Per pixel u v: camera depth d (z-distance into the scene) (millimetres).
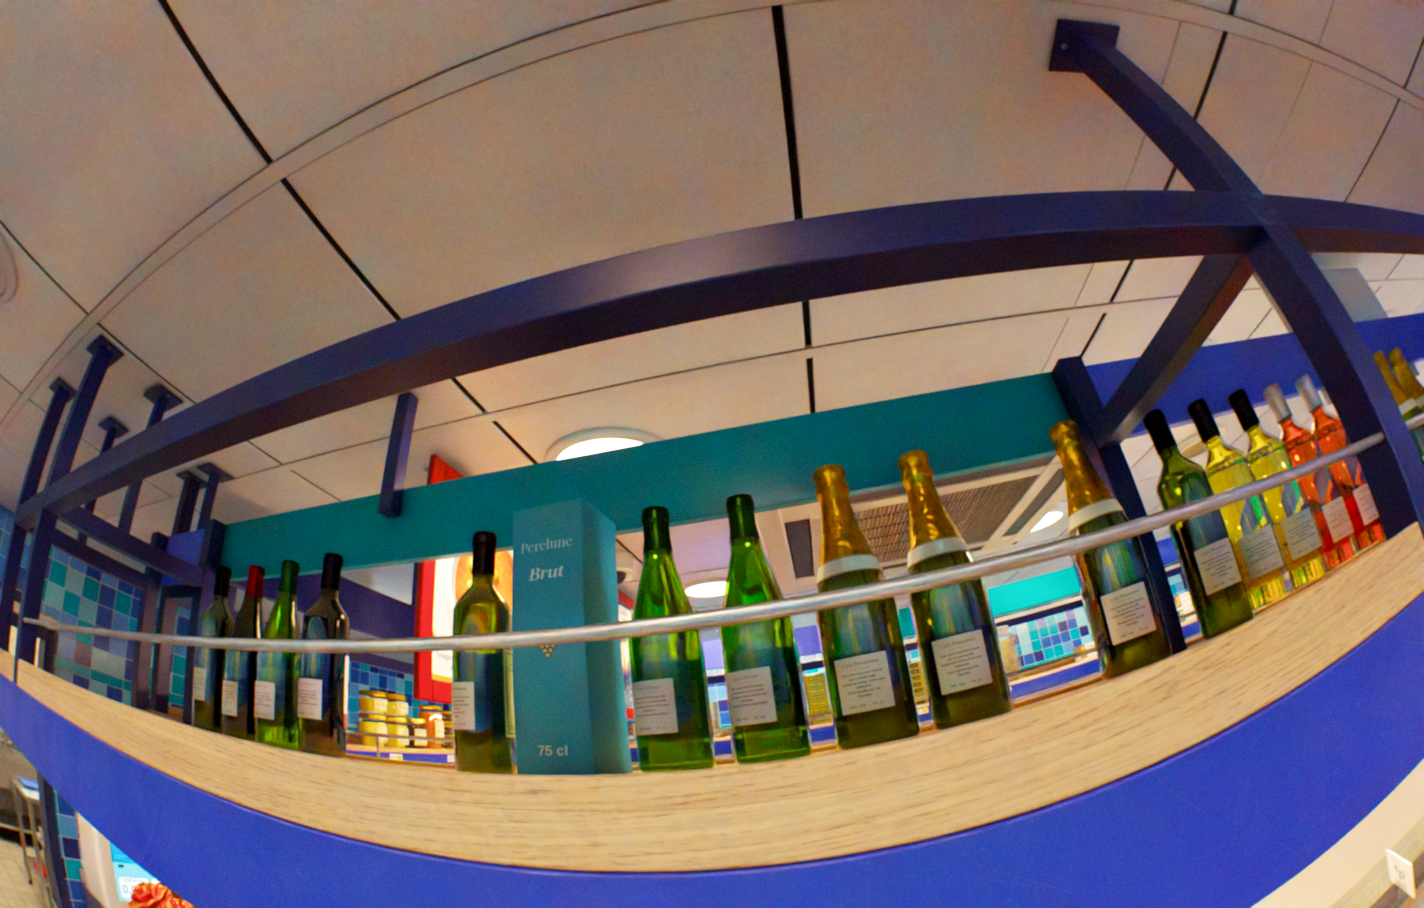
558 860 192
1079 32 446
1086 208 317
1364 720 142
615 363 914
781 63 524
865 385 1070
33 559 357
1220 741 167
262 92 376
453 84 452
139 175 371
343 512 821
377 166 511
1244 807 148
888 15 453
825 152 607
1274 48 398
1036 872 162
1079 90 523
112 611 1445
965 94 539
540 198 609
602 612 603
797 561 1697
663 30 452
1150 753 176
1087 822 167
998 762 189
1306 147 533
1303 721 156
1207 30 409
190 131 367
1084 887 154
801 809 193
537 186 593
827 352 958
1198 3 380
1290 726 158
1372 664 153
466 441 1057
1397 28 253
